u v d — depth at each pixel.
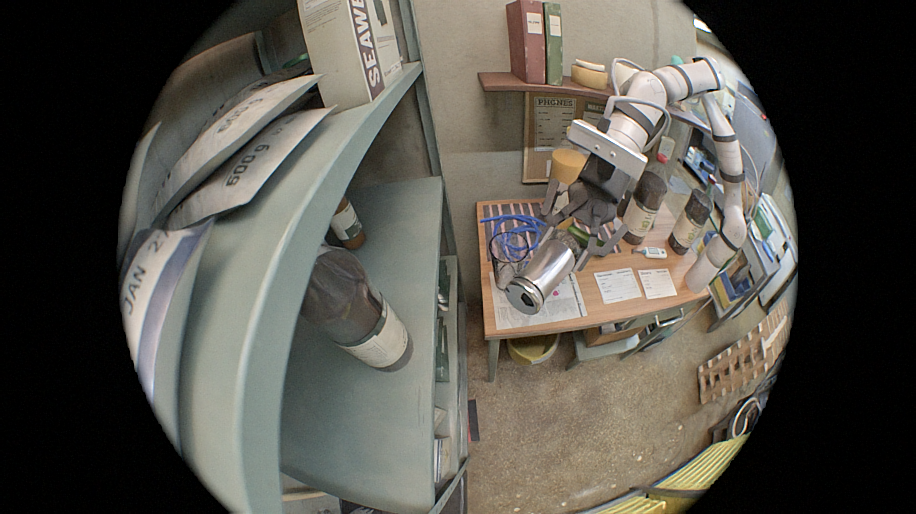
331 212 0.153
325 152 0.162
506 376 1.235
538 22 0.301
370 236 0.645
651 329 1.177
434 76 0.544
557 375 1.192
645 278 0.607
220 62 0.200
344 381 0.416
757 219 0.626
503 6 0.362
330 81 0.202
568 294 0.621
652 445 0.759
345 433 0.348
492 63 0.510
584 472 0.799
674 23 0.199
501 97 0.594
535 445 0.969
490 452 0.980
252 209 0.134
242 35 0.203
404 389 0.403
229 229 0.126
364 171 0.787
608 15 0.307
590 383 1.123
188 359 0.063
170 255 0.054
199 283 0.097
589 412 1.021
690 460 0.486
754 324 0.851
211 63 0.170
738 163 0.234
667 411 0.861
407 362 0.421
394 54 0.303
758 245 0.564
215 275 0.099
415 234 0.629
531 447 0.966
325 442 0.332
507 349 1.329
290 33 0.338
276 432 0.069
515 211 0.821
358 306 0.263
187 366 0.060
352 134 0.179
